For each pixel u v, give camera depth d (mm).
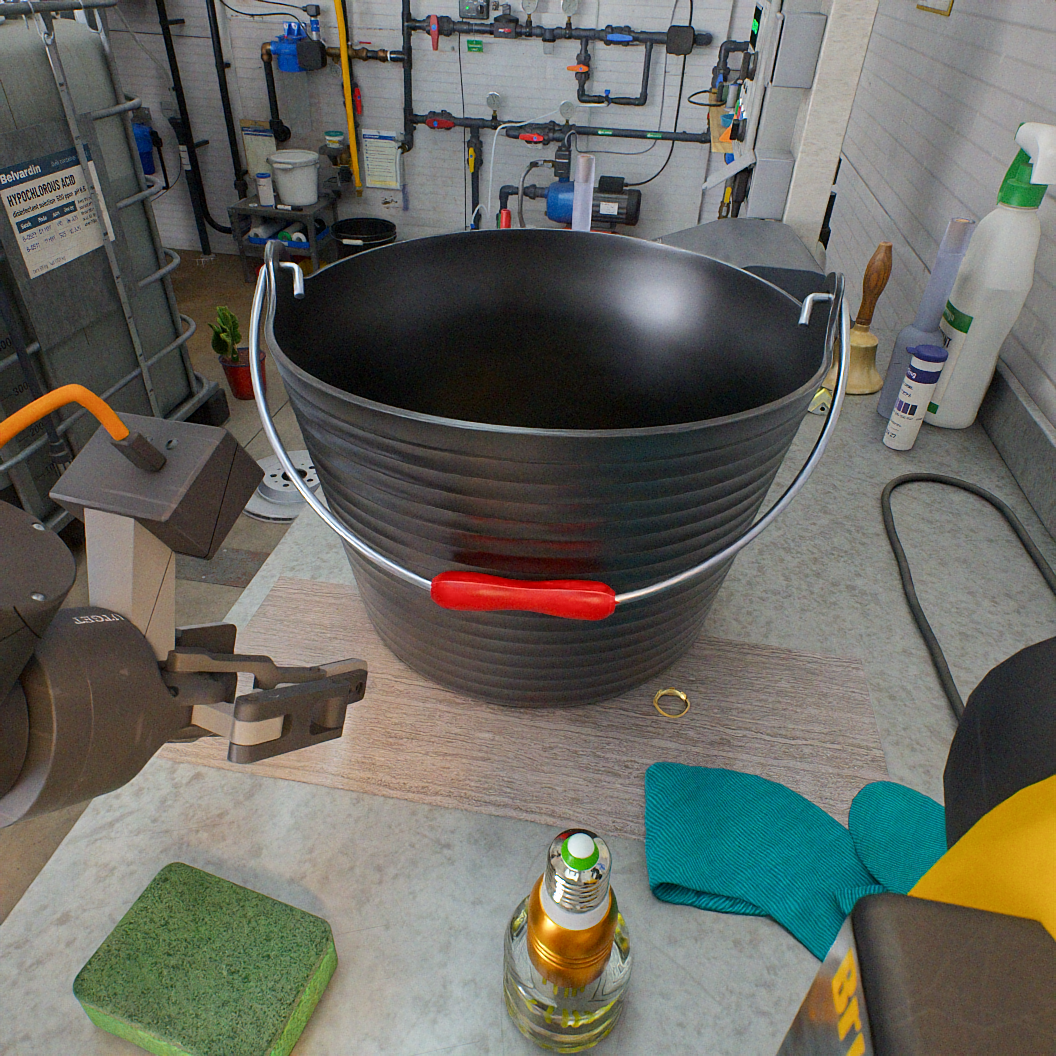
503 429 347
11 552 233
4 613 214
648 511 389
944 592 626
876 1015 126
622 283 614
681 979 383
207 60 3447
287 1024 342
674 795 444
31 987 373
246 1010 337
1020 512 721
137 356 2036
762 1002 377
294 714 324
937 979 127
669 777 452
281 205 3426
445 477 375
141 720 295
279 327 469
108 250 1880
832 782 476
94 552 317
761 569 642
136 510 301
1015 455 771
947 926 134
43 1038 356
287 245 3505
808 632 583
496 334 638
